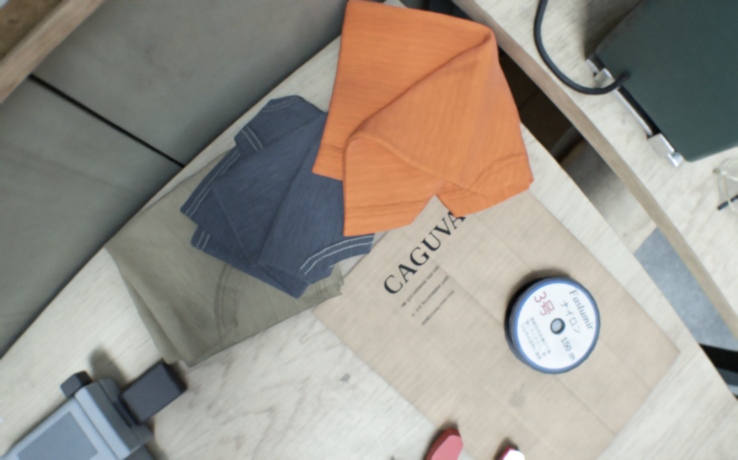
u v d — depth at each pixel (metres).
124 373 0.387
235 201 0.371
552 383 0.384
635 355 0.386
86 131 0.266
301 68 0.412
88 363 0.388
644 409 0.385
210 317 0.383
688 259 0.354
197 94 0.336
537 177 0.404
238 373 0.388
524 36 0.354
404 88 0.398
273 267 0.369
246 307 0.389
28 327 0.404
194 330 0.375
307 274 0.368
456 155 0.367
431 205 0.398
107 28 0.212
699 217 0.341
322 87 0.411
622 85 0.344
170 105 0.320
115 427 0.337
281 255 0.356
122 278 0.382
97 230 0.379
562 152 0.957
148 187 0.394
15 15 0.149
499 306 0.390
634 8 0.266
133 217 0.400
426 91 0.378
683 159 0.345
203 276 0.387
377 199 0.369
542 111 0.812
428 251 0.395
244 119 0.408
